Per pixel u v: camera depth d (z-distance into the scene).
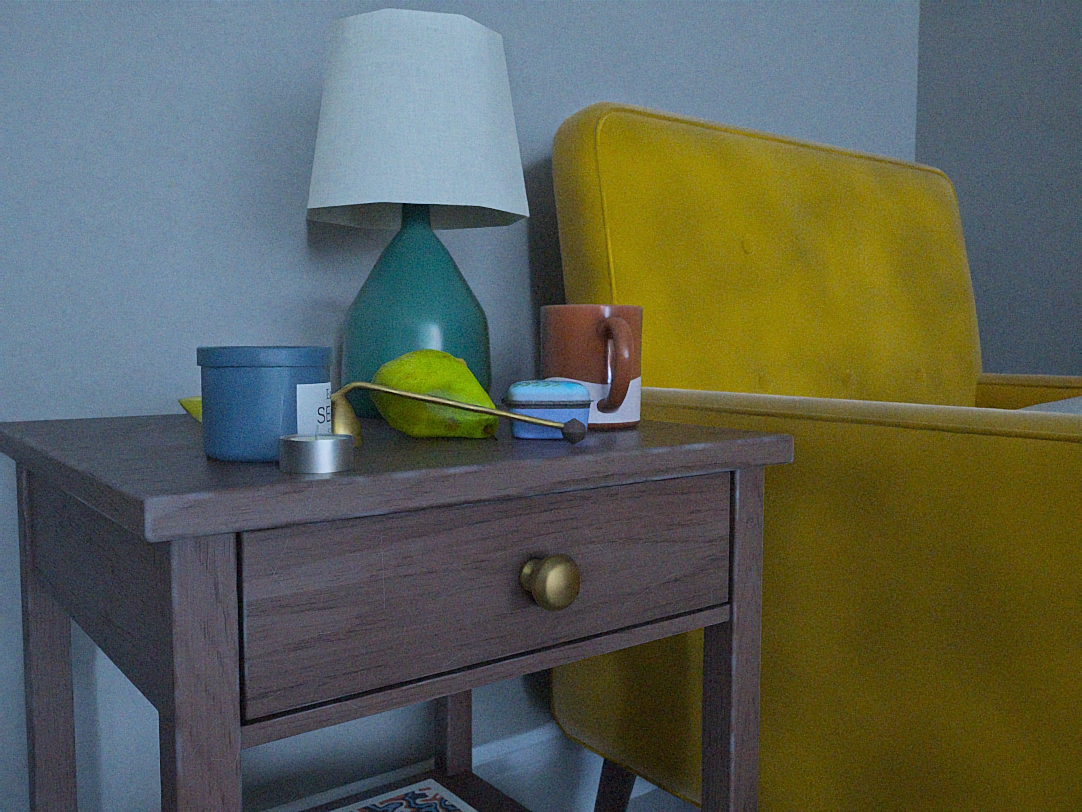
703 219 1.044
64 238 0.877
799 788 0.781
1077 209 1.494
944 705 0.681
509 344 1.190
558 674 1.036
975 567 0.655
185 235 0.943
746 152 1.113
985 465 0.649
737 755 0.710
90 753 0.919
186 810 0.460
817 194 1.184
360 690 0.517
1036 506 0.620
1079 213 1.492
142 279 0.921
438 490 0.518
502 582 0.571
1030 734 0.632
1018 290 1.572
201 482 0.466
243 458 0.537
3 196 0.845
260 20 0.975
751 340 1.086
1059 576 0.612
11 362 0.857
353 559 0.510
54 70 0.863
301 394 0.544
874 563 0.718
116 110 0.897
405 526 0.528
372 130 0.780
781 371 1.105
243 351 0.529
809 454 0.761
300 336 1.022
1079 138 1.487
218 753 0.468
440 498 0.520
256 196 0.984
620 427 0.736
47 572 0.723
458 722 1.037
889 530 0.706
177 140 0.932
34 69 0.854
